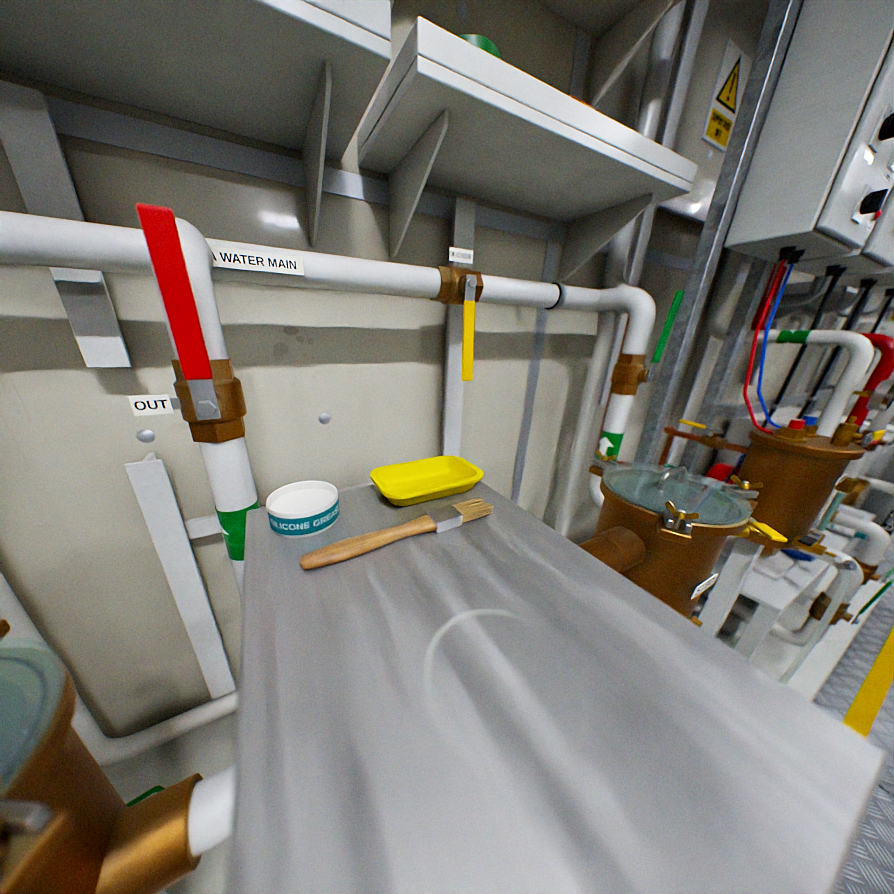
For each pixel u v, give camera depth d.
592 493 0.808
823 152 0.487
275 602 0.234
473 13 0.536
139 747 0.633
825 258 0.677
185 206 0.454
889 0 0.422
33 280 0.413
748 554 0.716
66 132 0.383
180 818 0.249
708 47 0.787
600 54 0.644
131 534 0.564
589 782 0.144
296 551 0.289
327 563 0.268
